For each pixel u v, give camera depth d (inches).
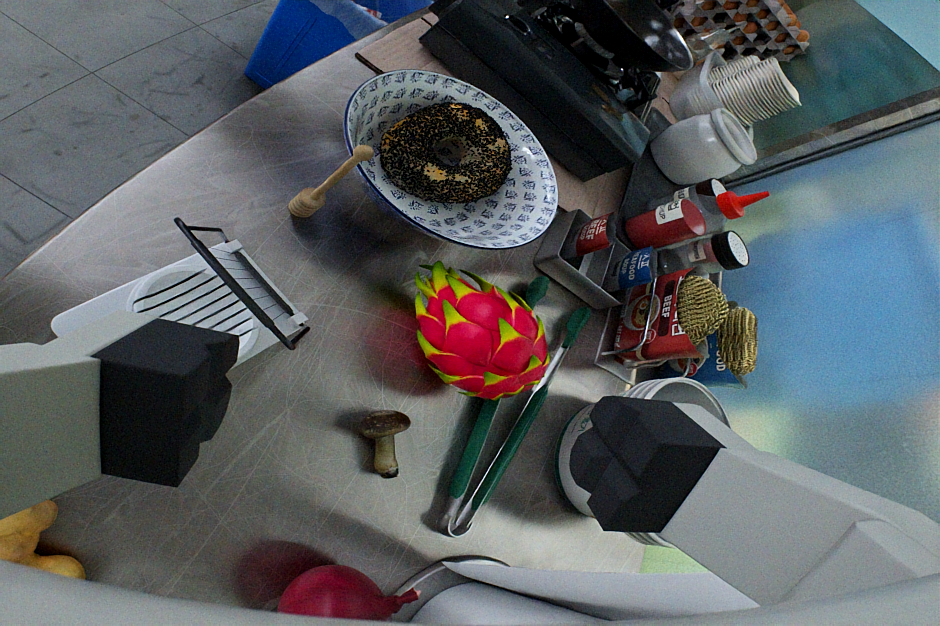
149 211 11.10
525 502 15.63
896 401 122.28
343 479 12.08
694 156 28.77
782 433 113.54
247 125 13.66
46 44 35.62
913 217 29.25
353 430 12.80
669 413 2.44
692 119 28.96
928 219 156.12
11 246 30.98
